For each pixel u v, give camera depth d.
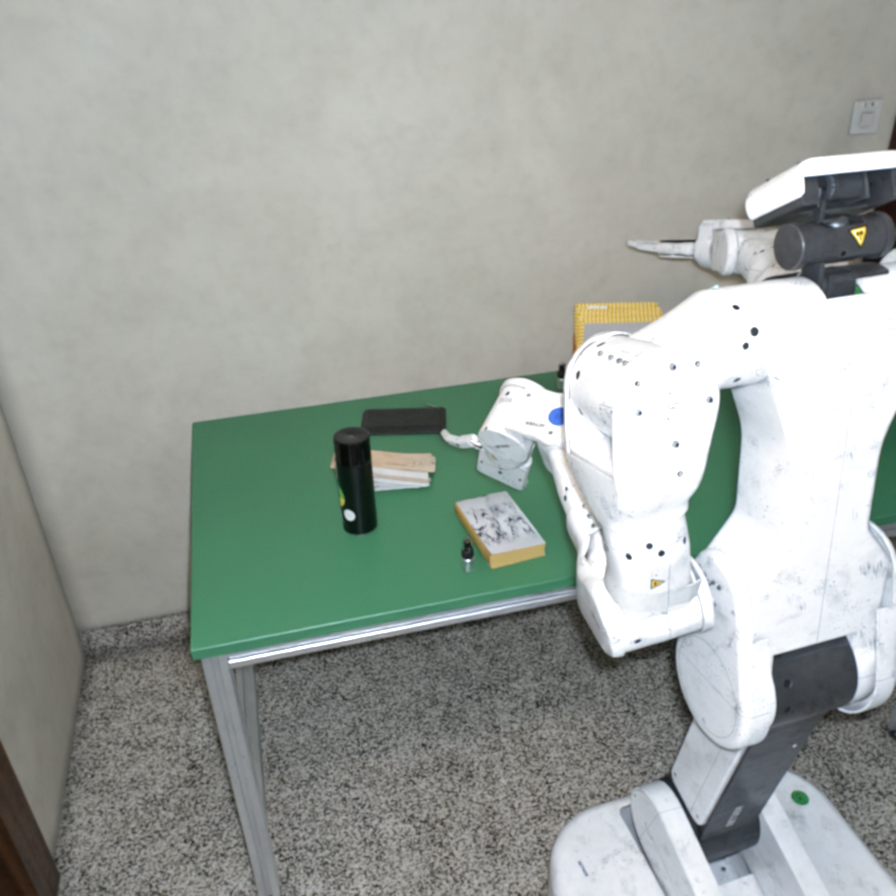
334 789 1.933
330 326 2.028
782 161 2.110
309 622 1.370
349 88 1.776
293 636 1.360
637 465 0.788
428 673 2.230
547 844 1.802
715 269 1.539
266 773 1.975
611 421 0.803
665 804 1.301
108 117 1.691
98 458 2.046
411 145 1.866
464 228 1.990
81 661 2.262
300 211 1.876
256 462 1.797
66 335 1.883
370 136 1.835
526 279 2.095
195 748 2.042
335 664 2.267
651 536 0.846
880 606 1.013
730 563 0.963
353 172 1.863
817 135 2.099
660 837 1.302
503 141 1.912
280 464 1.787
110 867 1.784
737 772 1.138
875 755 1.972
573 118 1.926
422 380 2.162
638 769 1.957
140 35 1.636
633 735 2.040
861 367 0.863
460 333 2.123
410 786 1.934
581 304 1.979
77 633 2.266
